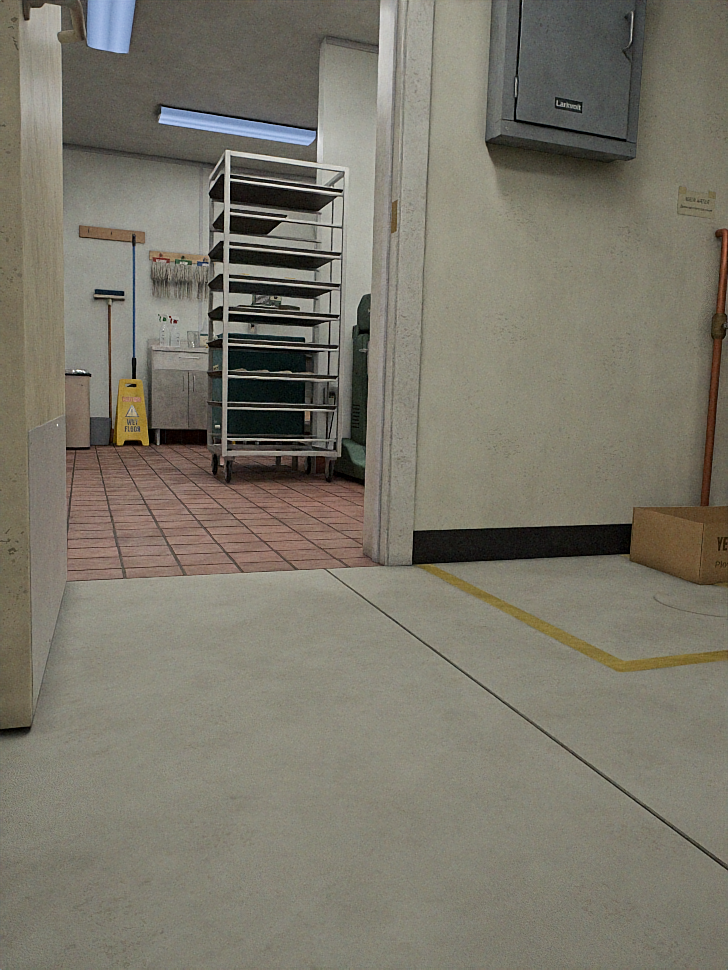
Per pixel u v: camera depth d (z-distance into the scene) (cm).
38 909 70.8
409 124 207.5
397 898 74.0
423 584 200.5
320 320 431.4
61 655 138.3
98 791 91.9
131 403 677.4
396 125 210.0
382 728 112.1
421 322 216.9
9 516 102.1
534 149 221.6
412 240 211.6
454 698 124.3
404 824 86.9
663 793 95.8
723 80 243.3
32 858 78.4
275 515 307.9
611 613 178.4
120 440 669.0
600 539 246.8
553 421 235.9
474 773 99.4
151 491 369.1
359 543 255.6
